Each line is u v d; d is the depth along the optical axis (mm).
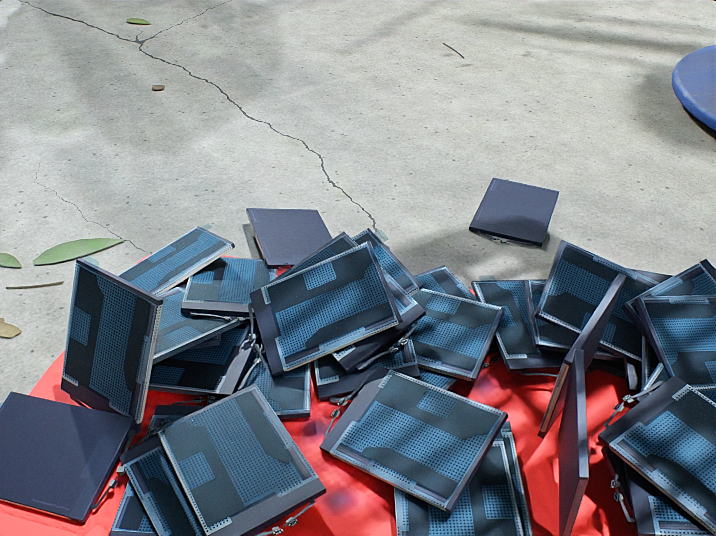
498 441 397
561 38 1005
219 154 710
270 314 460
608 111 807
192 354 458
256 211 598
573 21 1069
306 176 677
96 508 376
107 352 407
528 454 403
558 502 378
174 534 351
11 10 1088
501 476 377
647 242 596
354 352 438
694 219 626
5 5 1109
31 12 1079
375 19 1057
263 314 462
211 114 785
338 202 640
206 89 840
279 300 463
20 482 383
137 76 871
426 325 461
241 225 608
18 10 1087
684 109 817
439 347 446
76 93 829
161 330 444
